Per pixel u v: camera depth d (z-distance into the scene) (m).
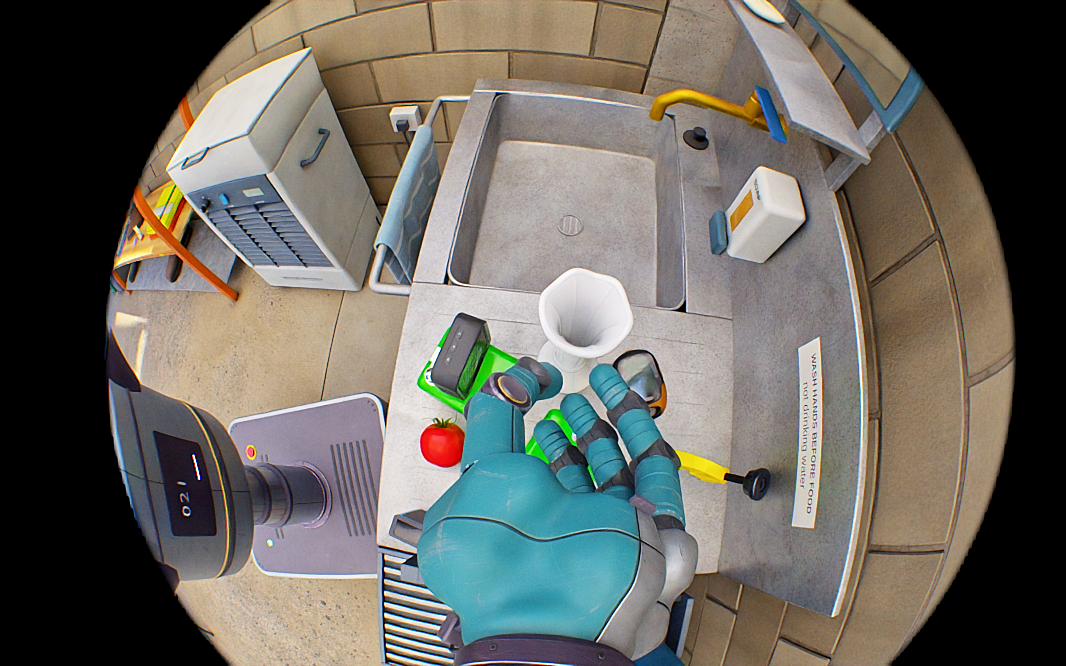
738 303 0.630
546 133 0.871
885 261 0.481
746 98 0.574
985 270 0.231
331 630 1.160
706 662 0.798
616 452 0.343
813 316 0.416
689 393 0.616
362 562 1.018
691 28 0.721
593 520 0.183
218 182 0.723
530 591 0.162
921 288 0.394
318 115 0.858
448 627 0.244
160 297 1.431
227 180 0.727
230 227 0.982
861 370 0.322
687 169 0.725
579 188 0.879
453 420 0.583
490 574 0.163
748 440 0.544
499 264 0.820
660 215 0.843
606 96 0.764
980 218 0.216
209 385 1.361
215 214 0.891
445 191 0.676
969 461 0.249
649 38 0.786
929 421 0.359
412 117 1.075
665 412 0.606
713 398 0.616
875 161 0.468
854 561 0.445
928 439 0.354
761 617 0.654
